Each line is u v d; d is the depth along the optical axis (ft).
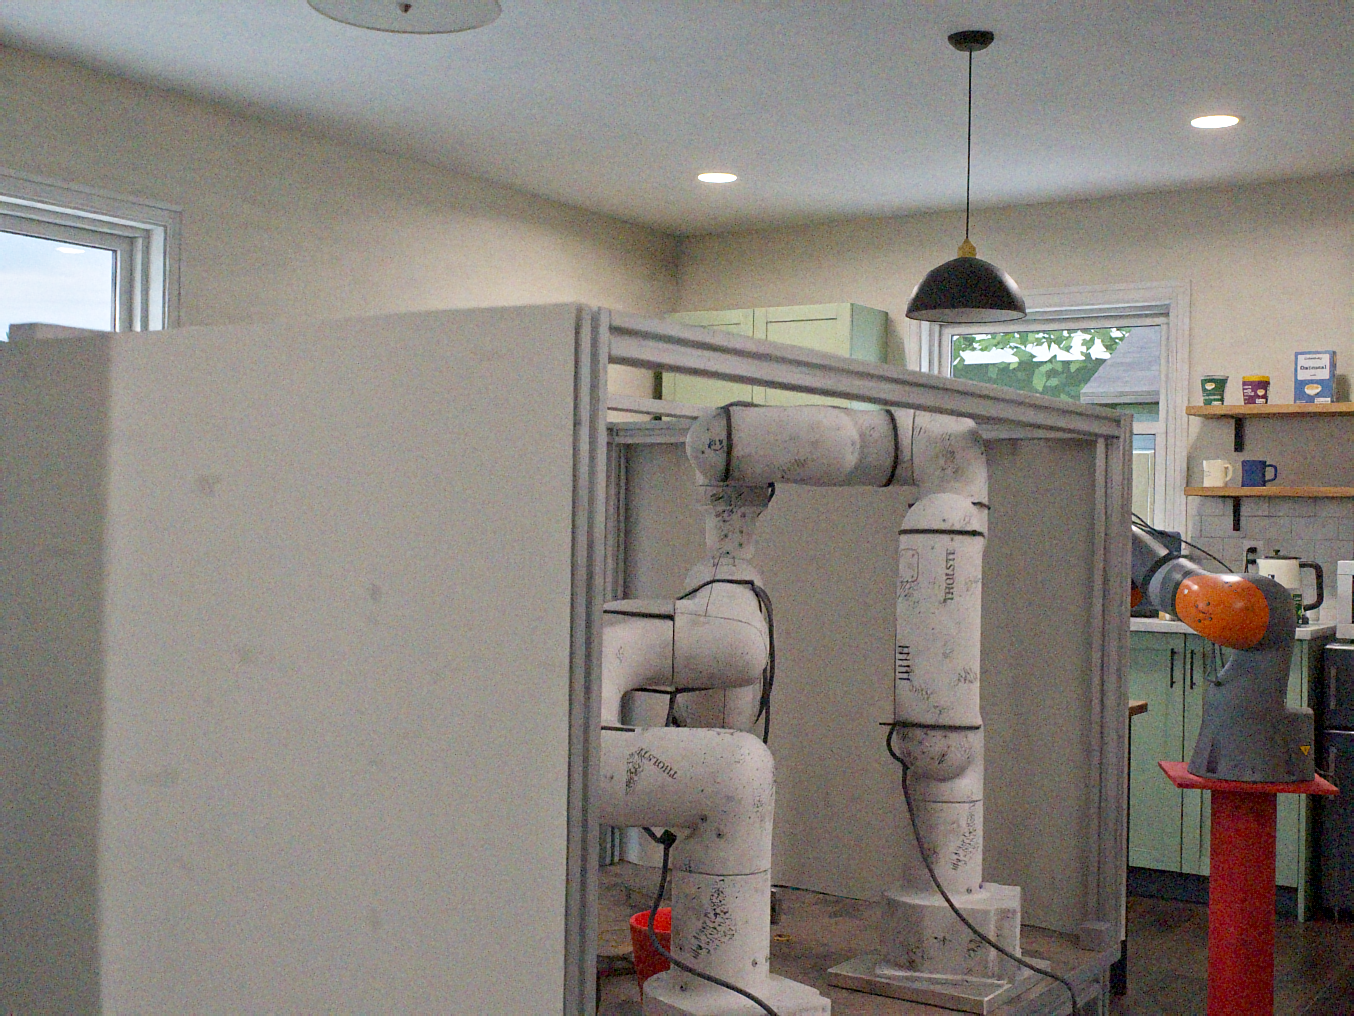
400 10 10.792
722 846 4.275
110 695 4.028
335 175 17.824
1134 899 17.754
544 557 3.329
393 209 18.593
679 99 15.874
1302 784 11.605
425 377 3.482
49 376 4.199
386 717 3.531
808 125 16.816
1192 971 14.904
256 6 13.205
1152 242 19.857
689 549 7.274
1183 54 14.052
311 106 16.420
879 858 6.733
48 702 4.186
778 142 17.595
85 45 14.409
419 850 3.472
